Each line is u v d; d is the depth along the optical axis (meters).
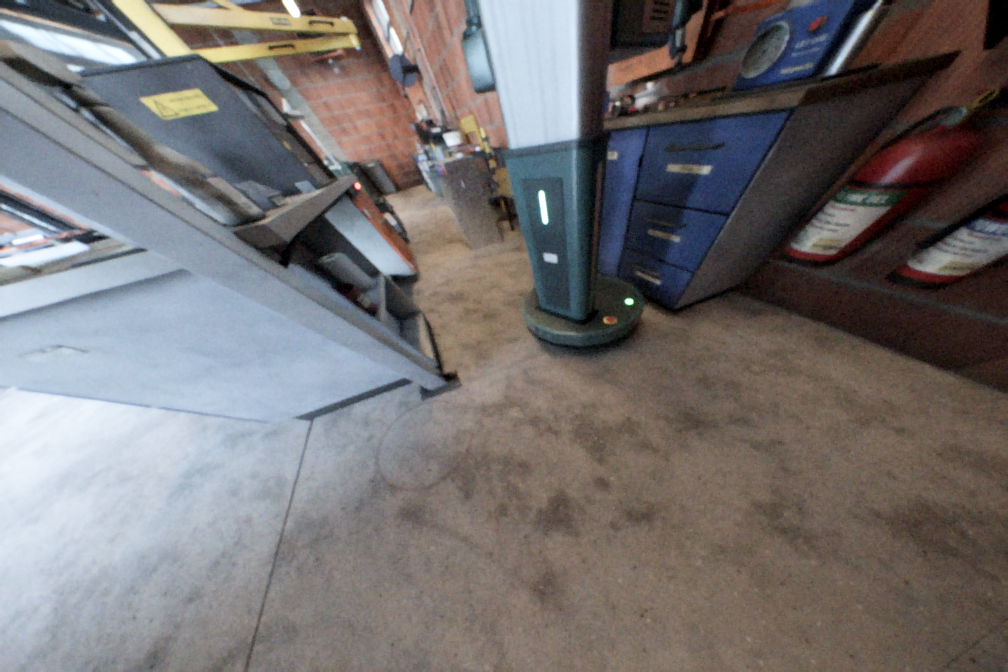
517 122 0.434
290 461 0.882
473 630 0.506
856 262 0.760
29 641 0.617
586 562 0.554
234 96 0.666
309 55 4.239
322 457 0.872
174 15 1.215
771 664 0.420
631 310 0.886
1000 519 0.499
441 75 2.766
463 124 2.940
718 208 0.656
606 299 0.962
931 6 0.478
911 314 0.721
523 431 0.817
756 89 0.529
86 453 1.089
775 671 0.415
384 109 5.346
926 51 0.504
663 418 0.771
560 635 0.482
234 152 0.745
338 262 0.836
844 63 0.447
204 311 0.515
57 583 0.708
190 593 0.636
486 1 0.326
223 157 0.745
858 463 0.605
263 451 0.935
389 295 1.174
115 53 2.103
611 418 0.800
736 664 0.426
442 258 2.183
